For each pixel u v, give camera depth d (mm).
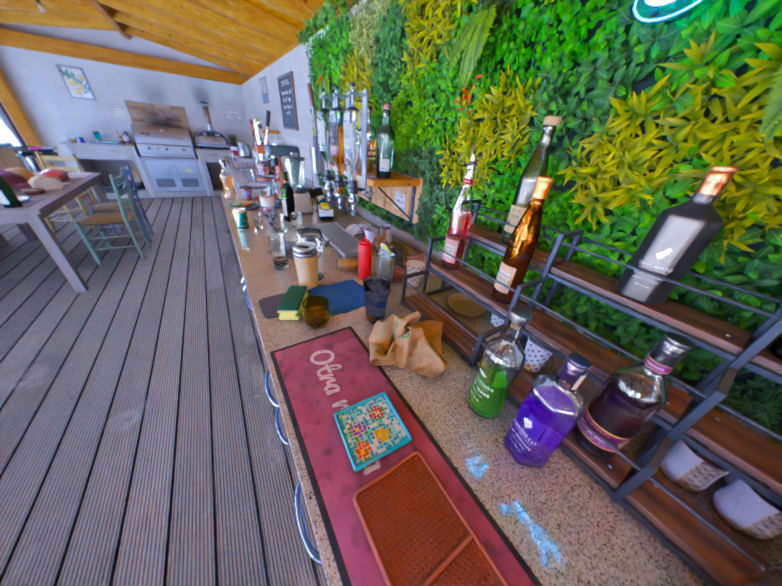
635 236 627
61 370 1643
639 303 547
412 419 571
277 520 1112
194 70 4866
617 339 737
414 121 1173
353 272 1146
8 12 3522
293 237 1441
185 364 1759
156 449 1306
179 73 4785
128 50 4499
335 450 502
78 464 1225
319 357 702
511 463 513
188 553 1007
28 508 1082
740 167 484
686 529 422
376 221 1746
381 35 1214
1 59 3935
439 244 1225
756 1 454
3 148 3971
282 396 596
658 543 427
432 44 981
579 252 724
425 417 581
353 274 1130
